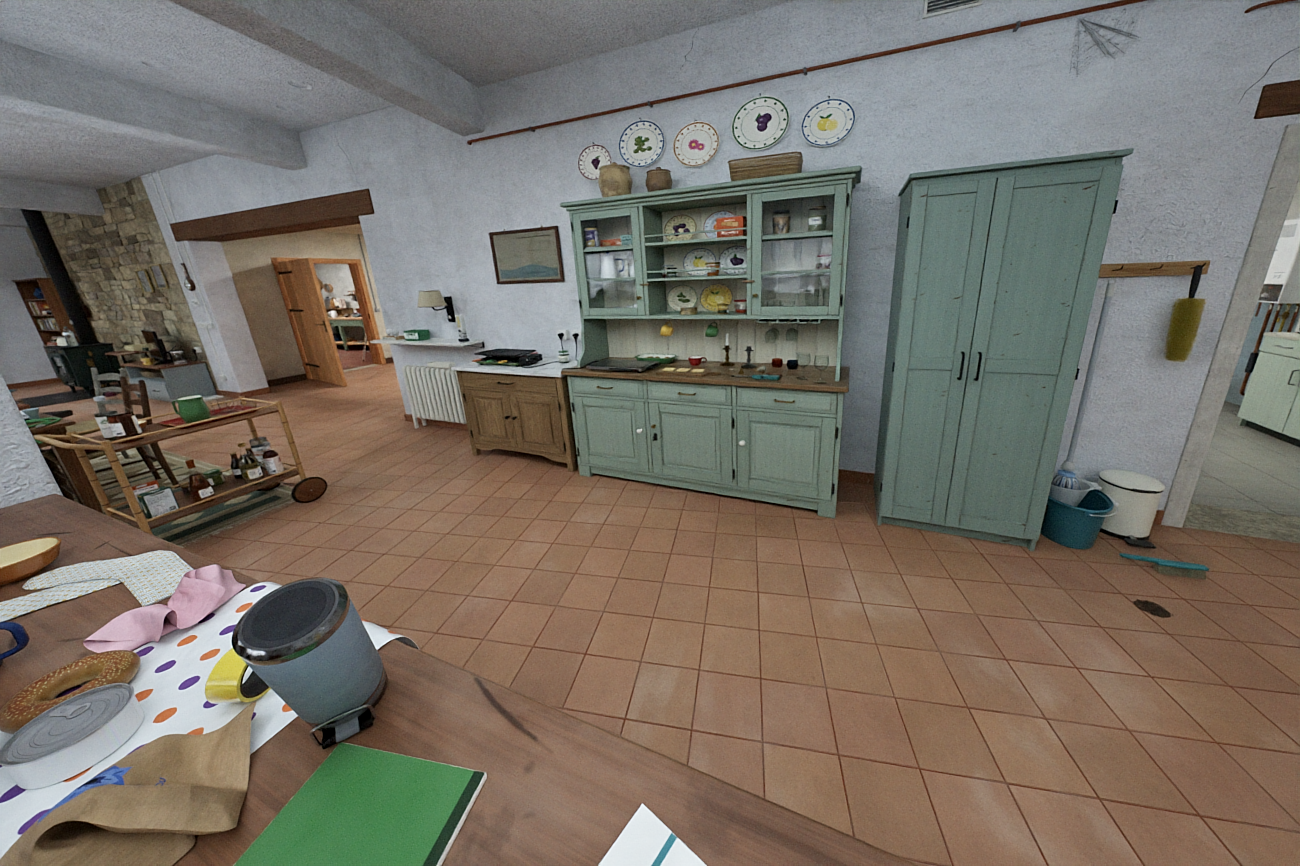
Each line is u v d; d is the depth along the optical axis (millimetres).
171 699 516
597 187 2783
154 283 5477
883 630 1569
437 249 3463
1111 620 1575
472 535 2264
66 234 6073
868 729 1234
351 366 7367
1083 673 1376
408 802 399
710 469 2507
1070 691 1320
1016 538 2006
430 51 2438
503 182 3047
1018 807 1045
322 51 1907
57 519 953
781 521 2282
